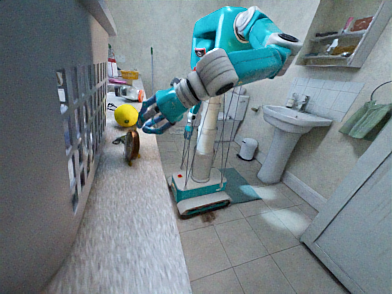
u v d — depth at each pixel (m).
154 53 2.407
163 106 0.323
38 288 0.144
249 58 0.323
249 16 0.610
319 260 1.086
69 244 0.175
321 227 1.026
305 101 1.456
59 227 0.145
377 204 0.790
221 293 0.867
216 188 1.362
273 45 0.400
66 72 0.133
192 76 0.313
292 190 1.717
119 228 0.210
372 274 0.829
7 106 0.076
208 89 0.301
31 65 0.087
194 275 0.927
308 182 1.573
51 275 0.156
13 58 0.076
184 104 0.330
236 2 2.412
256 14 0.578
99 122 0.314
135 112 0.507
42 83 0.098
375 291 0.822
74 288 0.154
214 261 1.005
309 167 1.556
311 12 1.481
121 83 1.416
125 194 0.264
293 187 1.715
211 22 0.769
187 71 2.679
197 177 1.300
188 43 2.479
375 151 0.778
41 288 0.148
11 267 0.109
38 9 0.092
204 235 1.155
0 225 0.091
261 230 1.239
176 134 2.752
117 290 0.155
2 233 0.094
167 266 0.177
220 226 1.235
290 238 1.204
